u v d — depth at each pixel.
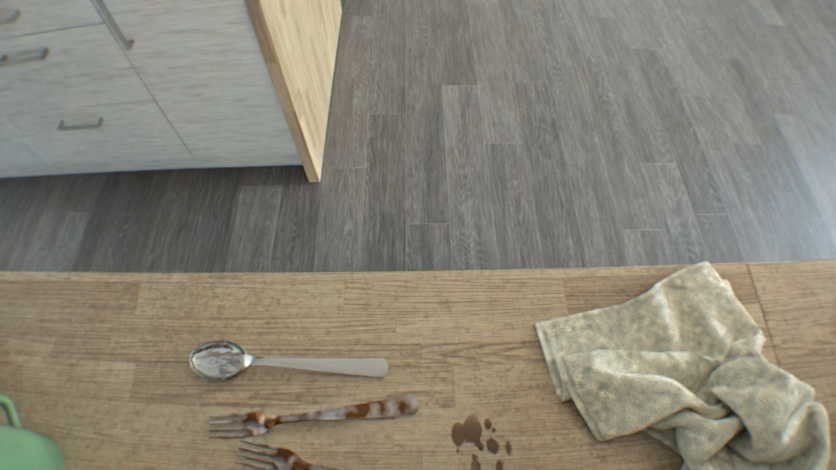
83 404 0.404
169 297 0.462
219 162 1.622
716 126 1.766
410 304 0.461
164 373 0.423
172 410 0.406
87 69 1.113
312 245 1.491
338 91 1.831
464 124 1.746
